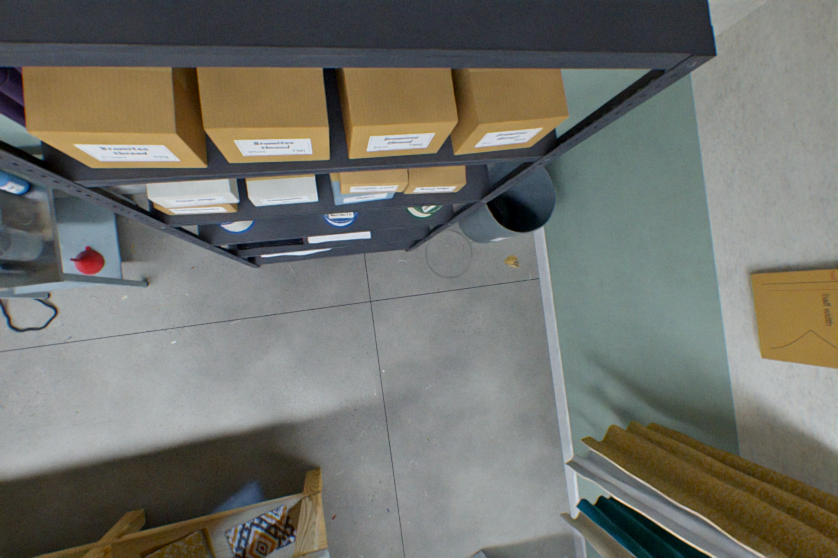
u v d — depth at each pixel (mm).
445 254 2327
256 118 524
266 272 2093
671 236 1504
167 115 499
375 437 2202
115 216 1937
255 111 524
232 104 518
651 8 439
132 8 319
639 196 1629
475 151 725
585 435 2228
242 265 2066
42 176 548
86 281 1469
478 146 698
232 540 1742
